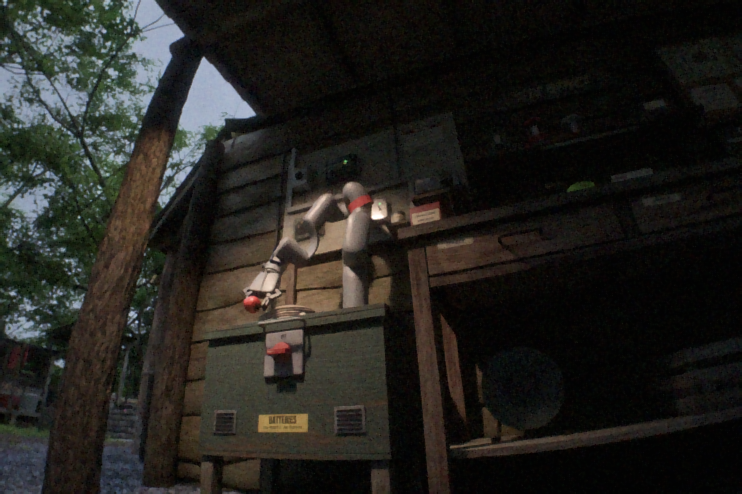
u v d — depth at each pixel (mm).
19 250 11197
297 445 956
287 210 1916
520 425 917
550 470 1102
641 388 1101
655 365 919
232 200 2223
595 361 1189
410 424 1074
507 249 948
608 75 1614
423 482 1113
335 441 927
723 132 1258
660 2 1715
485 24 1951
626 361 1149
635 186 870
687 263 1068
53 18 9073
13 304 28432
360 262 1358
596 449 1078
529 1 1797
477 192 1644
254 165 2299
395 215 1585
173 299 1840
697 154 1341
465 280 958
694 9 1709
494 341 1342
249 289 1346
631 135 1341
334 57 2060
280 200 2015
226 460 1499
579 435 790
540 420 900
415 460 1134
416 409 1172
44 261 12401
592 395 1151
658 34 1659
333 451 917
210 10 1805
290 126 2342
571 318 1278
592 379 1165
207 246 2139
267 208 2083
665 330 1144
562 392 904
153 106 1494
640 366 1124
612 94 1607
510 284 1121
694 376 736
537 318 1324
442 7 1862
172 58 1665
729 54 1412
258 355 1123
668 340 1125
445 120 1830
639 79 1588
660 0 1706
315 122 2263
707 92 1383
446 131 1796
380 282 1627
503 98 1775
